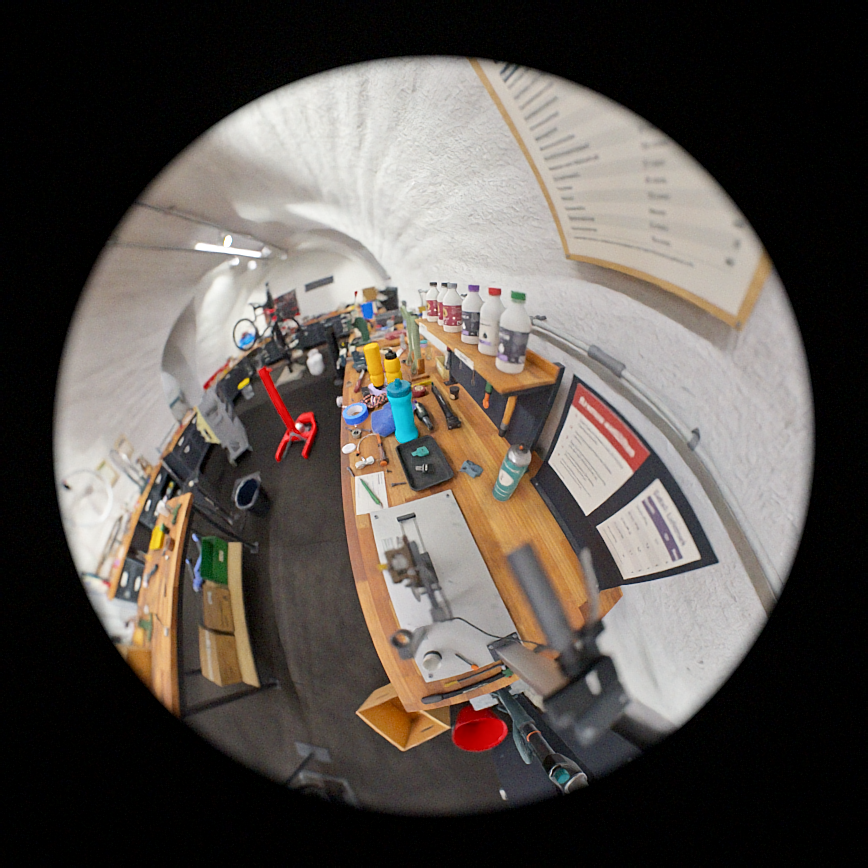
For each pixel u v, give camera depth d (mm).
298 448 1905
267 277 2752
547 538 466
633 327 181
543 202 126
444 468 667
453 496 582
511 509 548
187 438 1231
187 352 1344
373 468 680
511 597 363
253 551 1010
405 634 177
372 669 533
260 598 727
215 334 2084
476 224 329
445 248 578
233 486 1482
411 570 269
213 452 1894
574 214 95
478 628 280
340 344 4440
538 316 413
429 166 151
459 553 458
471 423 823
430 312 688
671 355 122
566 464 435
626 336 211
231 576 640
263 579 865
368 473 665
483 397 747
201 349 1728
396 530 511
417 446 742
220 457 1813
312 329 4133
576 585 340
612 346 264
